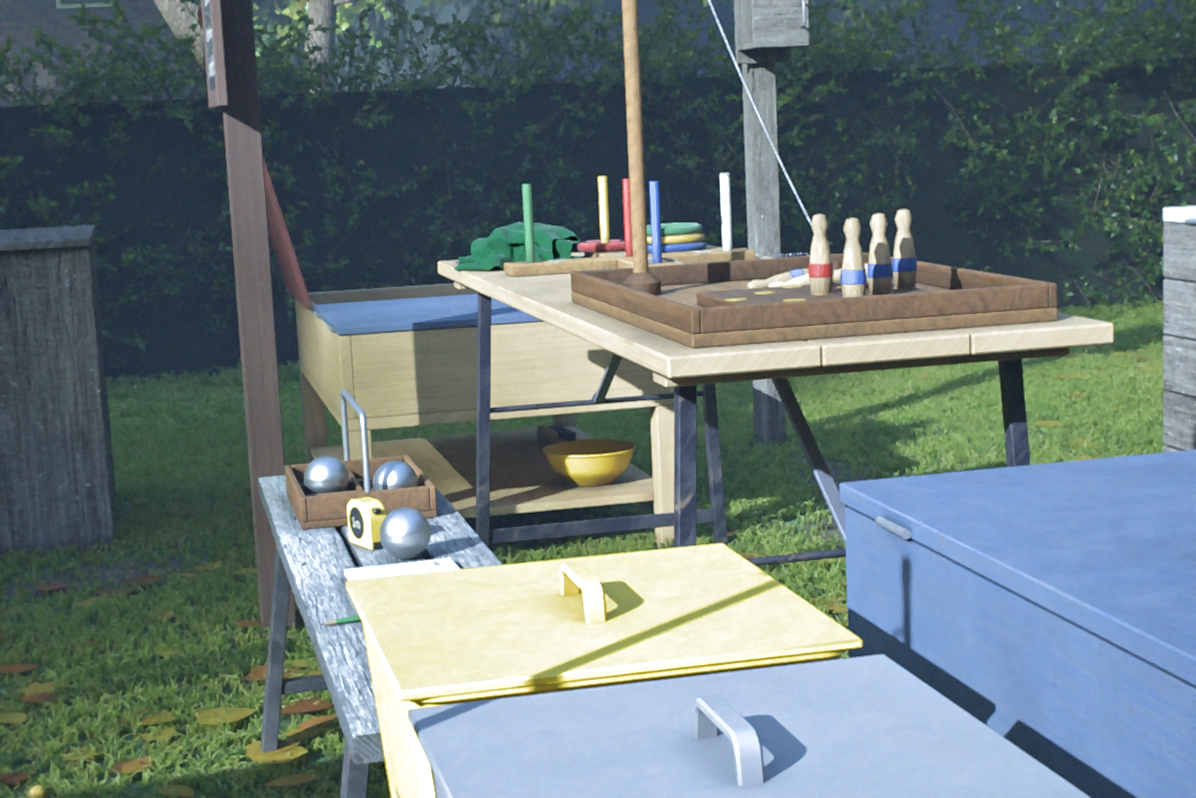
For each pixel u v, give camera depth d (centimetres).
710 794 120.2
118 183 807.2
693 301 278.9
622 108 854.3
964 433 592.9
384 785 297.6
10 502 483.2
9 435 480.8
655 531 462.4
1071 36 916.5
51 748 328.3
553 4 4849.6
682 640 155.2
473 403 441.5
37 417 481.8
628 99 286.5
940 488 202.9
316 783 302.7
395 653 155.2
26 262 476.0
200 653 384.1
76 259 478.3
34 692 361.7
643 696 140.9
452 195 841.6
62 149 800.0
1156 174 903.1
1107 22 872.6
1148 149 918.2
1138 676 147.0
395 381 436.5
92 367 482.9
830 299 242.1
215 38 362.5
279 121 819.5
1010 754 125.0
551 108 846.6
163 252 800.8
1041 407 633.7
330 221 806.1
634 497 460.3
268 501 315.6
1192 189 926.7
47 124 797.2
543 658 151.9
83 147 786.0
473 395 441.2
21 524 484.6
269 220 517.5
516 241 378.8
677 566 180.4
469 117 838.6
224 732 335.4
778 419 592.0
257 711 345.3
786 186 874.0
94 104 798.4
